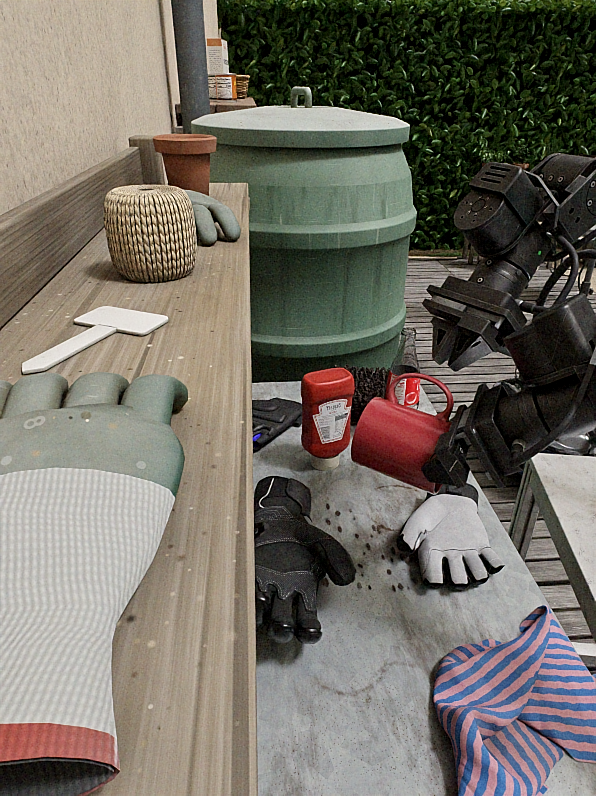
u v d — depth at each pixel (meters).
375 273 1.205
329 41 4.655
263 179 1.082
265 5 4.434
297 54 4.697
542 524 2.067
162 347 0.360
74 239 0.541
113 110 0.886
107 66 0.860
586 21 4.766
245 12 4.540
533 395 0.522
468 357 0.593
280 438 0.994
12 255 0.401
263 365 1.262
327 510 0.827
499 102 5.036
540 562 1.900
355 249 1.142
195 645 0.169
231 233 0.598
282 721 0.552
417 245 5.669
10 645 0.142
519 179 0.536
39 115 0.572
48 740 0.123
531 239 0.584
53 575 0.162
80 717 0.130
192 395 0.305
